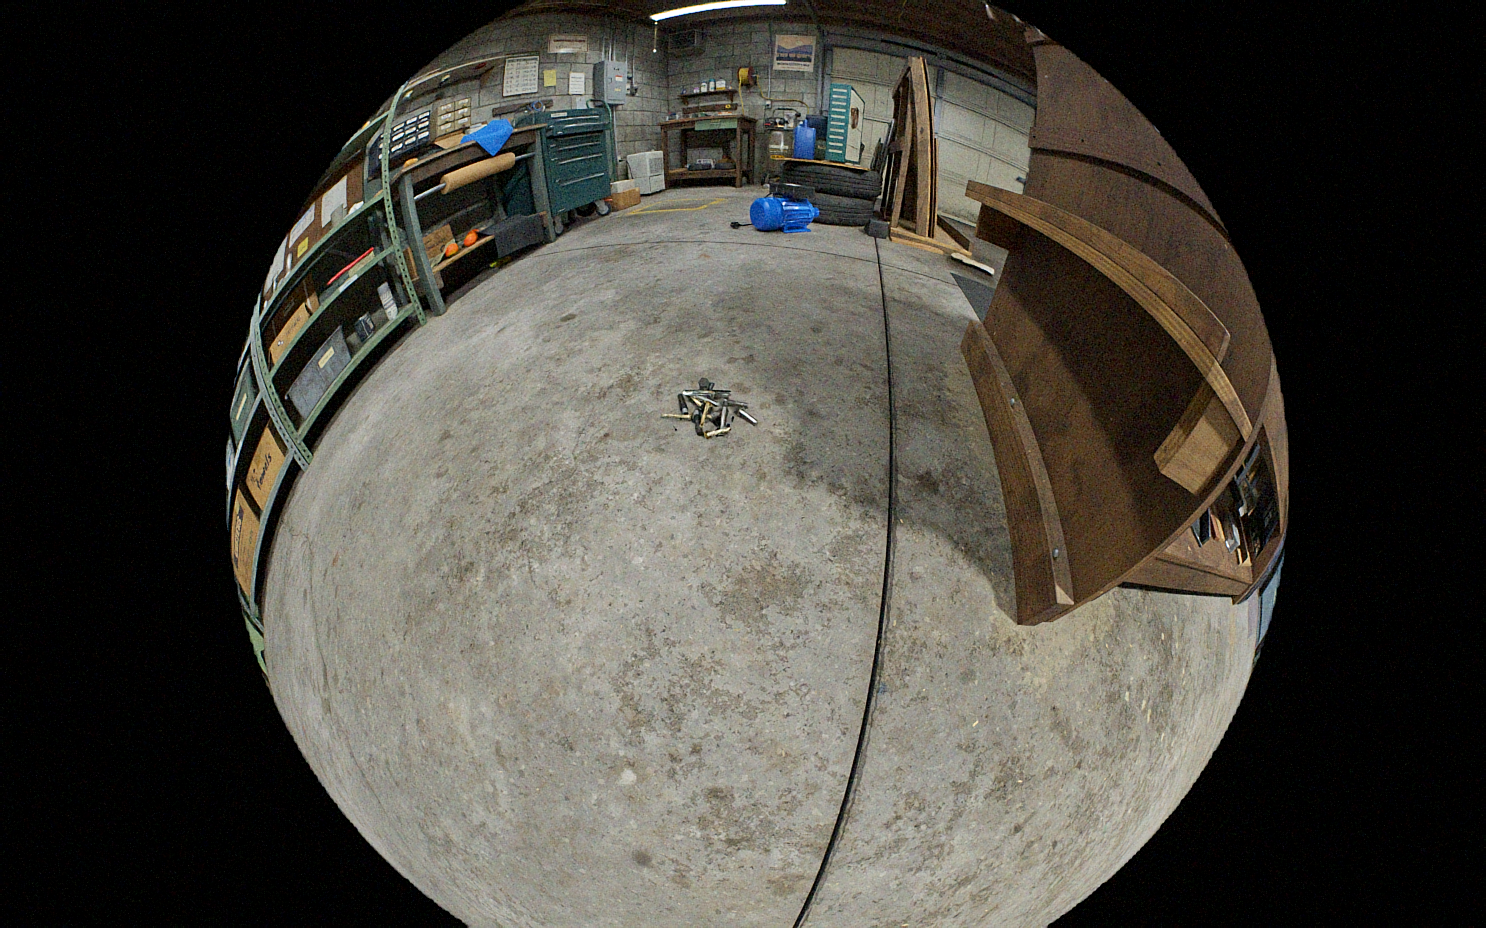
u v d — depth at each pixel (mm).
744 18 1151
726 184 3123
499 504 469
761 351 716
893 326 827
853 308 876
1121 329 240
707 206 1953
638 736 298
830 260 1148
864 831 229
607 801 243
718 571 425
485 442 551
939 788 252
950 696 323
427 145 505
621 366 683
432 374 730
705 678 345
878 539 456
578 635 363
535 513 463
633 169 2399
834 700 331
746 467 525
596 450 540
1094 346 306
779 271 1035
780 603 402
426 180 703
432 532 425
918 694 329
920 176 1205
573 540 441
